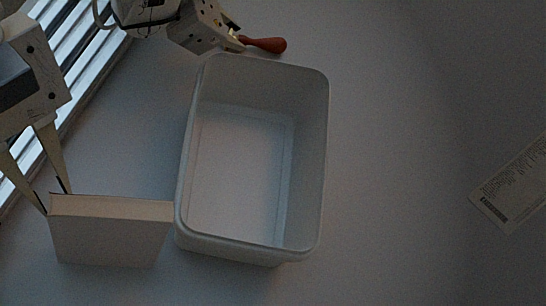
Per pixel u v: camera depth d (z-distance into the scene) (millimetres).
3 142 474
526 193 734
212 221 714
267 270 693
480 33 829
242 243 603
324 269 694
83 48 799
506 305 680
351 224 717
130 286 685
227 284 686
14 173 500
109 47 765
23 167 698
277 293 683
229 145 754
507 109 781
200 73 684
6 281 686
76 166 744
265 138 759
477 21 837
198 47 704
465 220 720
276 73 701
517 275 694
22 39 417
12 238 706
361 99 785
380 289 686
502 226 717
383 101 784
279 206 723
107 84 791
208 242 610
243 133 761
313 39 822
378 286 687
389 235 711
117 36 772
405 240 709
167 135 762
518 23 836
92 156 749
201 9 659
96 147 754
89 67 761
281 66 687
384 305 678
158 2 546
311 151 682
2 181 698
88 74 749
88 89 745
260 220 715
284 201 726
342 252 703
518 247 707
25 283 685
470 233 713
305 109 733
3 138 456
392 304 679
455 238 711
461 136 765
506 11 844
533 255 703
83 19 791
